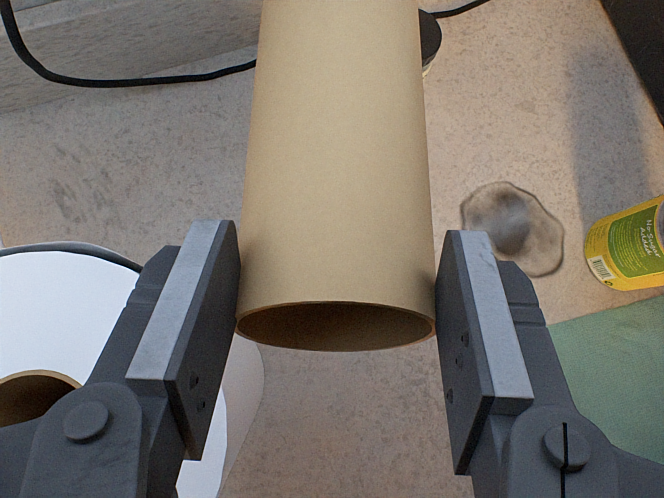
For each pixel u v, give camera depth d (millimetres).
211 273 82
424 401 449
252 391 292
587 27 543
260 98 119
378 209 99
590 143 516
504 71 523
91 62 437
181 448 75
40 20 379
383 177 102
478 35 528
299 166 102
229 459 186
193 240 88
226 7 432
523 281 87
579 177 507
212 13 433
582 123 520
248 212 108
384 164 104
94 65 442
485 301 78
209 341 82
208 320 81
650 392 470
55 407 62
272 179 104
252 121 121
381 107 109
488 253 87
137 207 458
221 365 91
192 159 472
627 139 521
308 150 103
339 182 99
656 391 471
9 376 164
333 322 132
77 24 390
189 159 472
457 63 519
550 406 63
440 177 493
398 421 444
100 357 73
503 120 512
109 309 172
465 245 88
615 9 522
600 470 57
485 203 492
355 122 105
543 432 60
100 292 173
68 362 167
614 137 520
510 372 68
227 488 420
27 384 185
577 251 492
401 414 445
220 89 488
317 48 114
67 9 382
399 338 124
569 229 495
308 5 120
